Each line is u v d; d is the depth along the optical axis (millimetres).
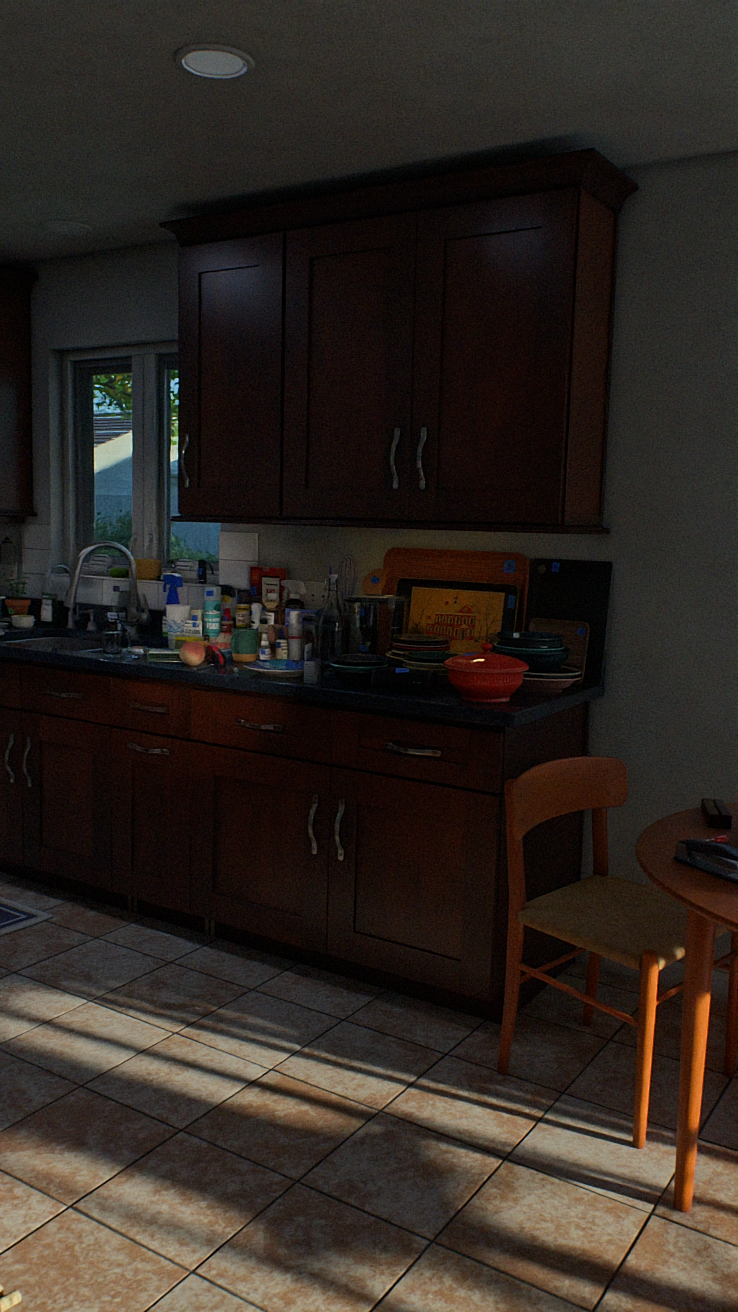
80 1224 2092
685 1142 2156
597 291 3041
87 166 3209
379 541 3669
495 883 2835
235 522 3585
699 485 3063
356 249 3234
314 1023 2948
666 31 2234
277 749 3188
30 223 3865
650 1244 2078
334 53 2382
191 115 2776
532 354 2968
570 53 2351
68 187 3422
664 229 3050
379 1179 2260
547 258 2908
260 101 2670
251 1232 2082
